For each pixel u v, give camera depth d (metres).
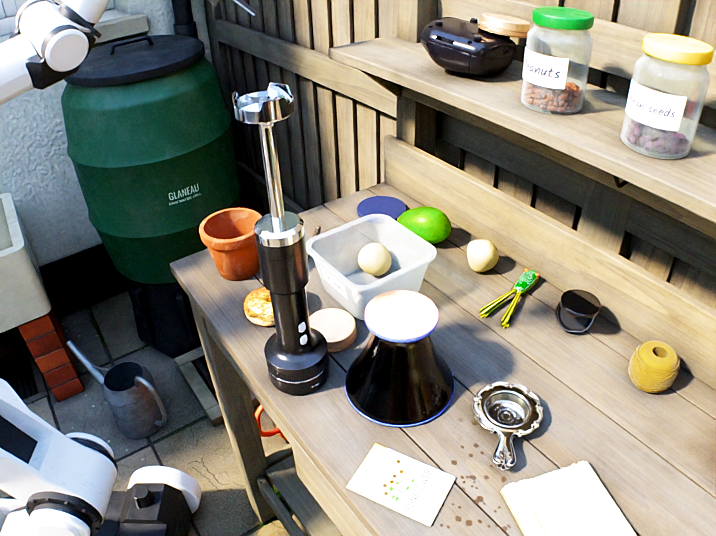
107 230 1.665
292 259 0.634
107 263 2.211
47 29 0.804
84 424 1.751
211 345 1.058
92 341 2.078
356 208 1.144
